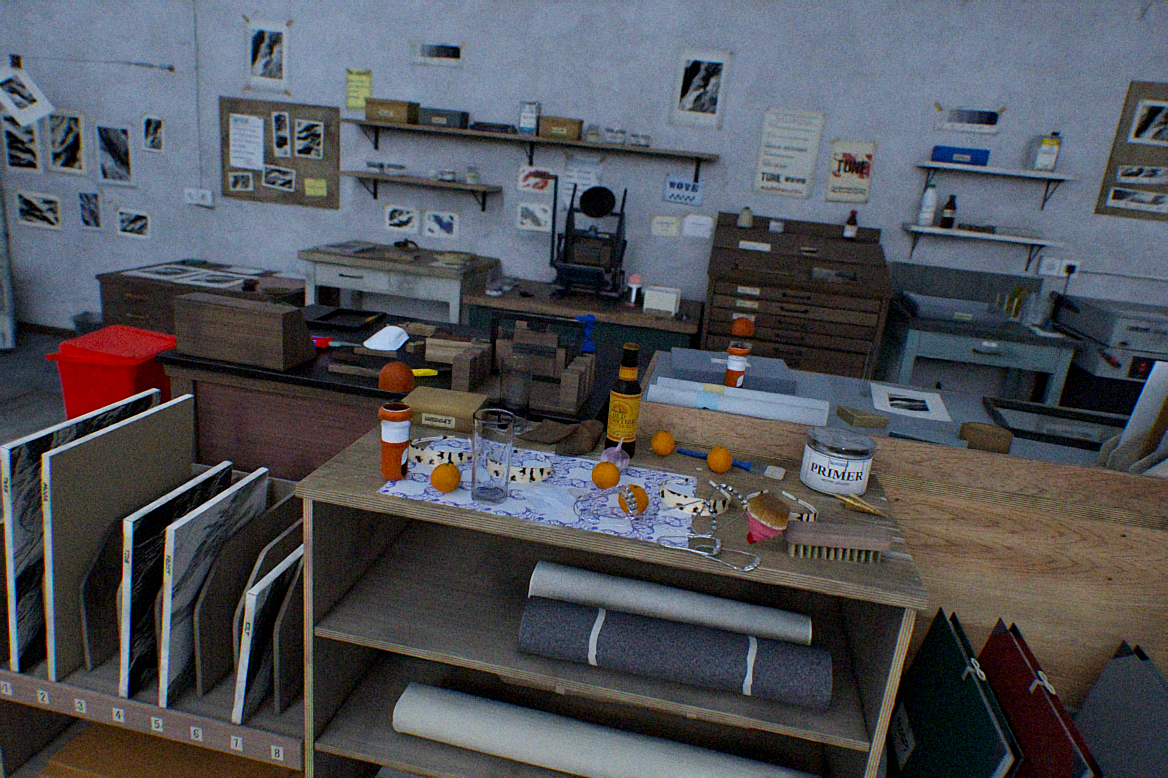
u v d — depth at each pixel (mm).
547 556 1738
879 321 3551
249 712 1542
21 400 4004
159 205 4760
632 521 1275
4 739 1662
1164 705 1412
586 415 1812
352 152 4439
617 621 1372
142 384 3102
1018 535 1637
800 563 1226
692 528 1287
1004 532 1641
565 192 4264
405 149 4375
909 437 1736
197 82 4498
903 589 1179
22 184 4906
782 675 1304
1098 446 1908
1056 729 1313
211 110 4536
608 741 1454
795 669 1307
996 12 3661
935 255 3989
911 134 3865
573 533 1251
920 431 1776
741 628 1448
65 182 4843
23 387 4182
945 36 3726
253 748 1501
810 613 1616
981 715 1334
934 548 1679
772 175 4035
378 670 1701
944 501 1649
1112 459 1726
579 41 4049
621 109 4097
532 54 4111
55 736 1801
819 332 3619
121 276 4133
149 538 1498
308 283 4043
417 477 1396
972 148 3829
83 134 4731
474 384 1912
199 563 1532
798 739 1619
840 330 3598
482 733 1472
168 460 1778
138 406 1766
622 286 4002
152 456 1720
